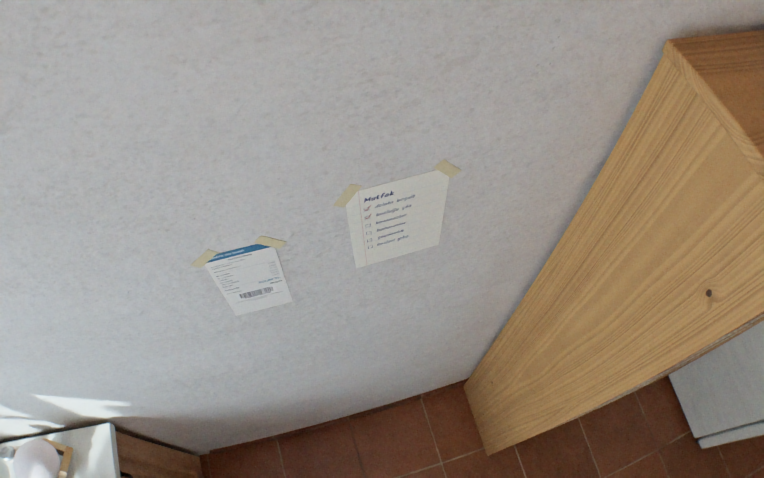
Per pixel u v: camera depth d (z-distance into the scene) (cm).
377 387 160.0
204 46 36.6
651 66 54.8
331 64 42.5
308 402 151.2
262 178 53.2
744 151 42.0
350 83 45.2
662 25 48.6
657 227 61.2
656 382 199.2
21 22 28.3
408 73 46.1
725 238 48.4
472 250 86.6
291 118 46.8
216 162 48.7
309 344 103.7
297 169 53.7
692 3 46.3
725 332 50.8
